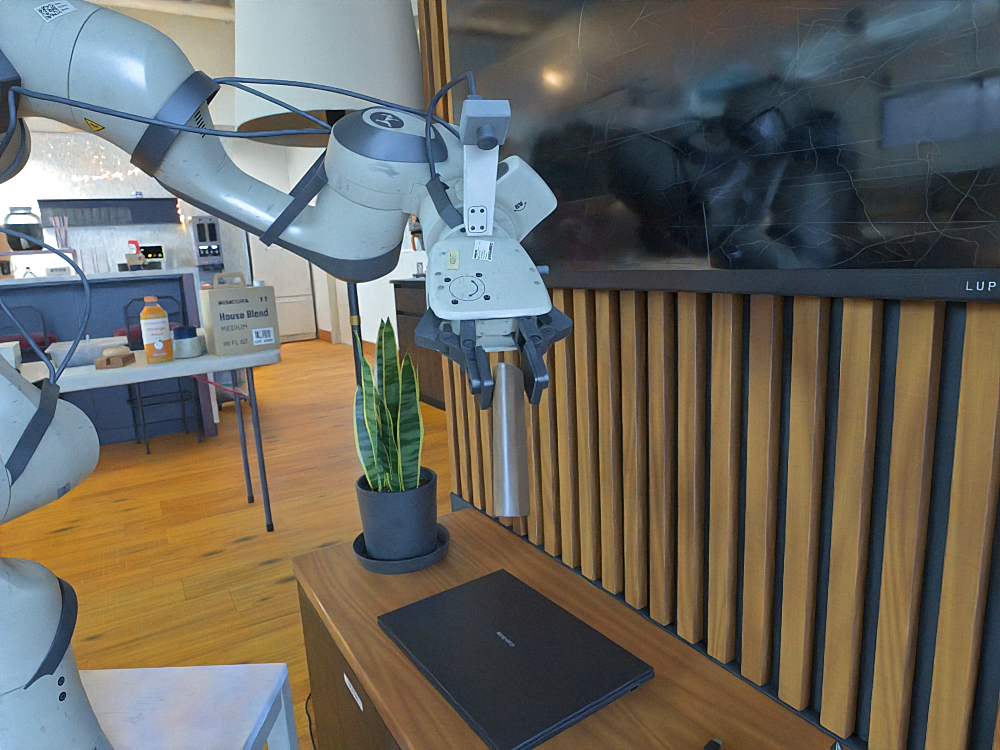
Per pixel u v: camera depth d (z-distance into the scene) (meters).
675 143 0.595
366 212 0.612
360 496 1.038
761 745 0.637
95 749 0.630
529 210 0.588
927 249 0.423
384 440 1.046
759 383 0.662
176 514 2.783
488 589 0.937
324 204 0.625
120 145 0.576
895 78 0.424
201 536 2.539
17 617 0.559
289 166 9.048
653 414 0.804
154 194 6.615
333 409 4.622
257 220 0.639
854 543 0.595
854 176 0.457
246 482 2.849
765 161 0.517
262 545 2.429
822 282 0.491
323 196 0.623
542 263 0.807
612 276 0.698
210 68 6.134
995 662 0.521
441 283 0.524
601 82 0.668
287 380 5.887
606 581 0.940
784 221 0.511
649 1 0.596
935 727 0.552
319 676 1.050
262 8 1.127
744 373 0.700
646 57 0.610
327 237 0.640
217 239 6.631
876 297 0.459
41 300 3.721
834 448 0.621
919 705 0.582
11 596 0.553
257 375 6.249
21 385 0.586
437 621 0.862
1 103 0.522
